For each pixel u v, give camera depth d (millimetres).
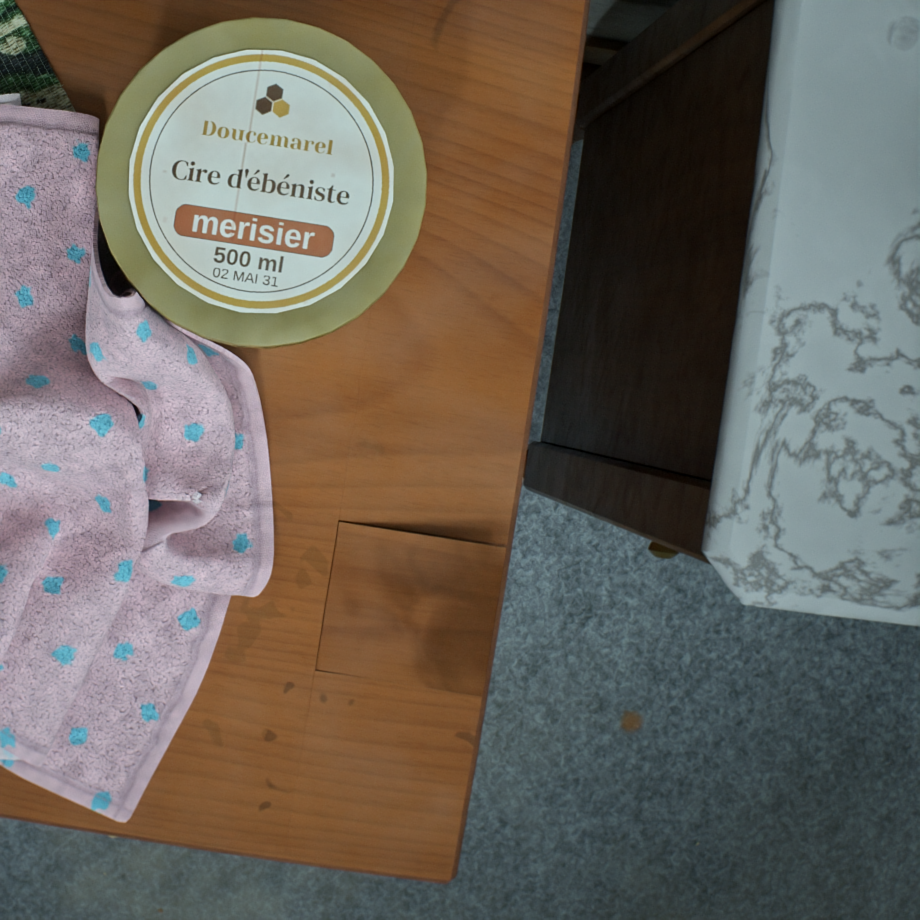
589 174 1309
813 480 764
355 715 718
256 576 712
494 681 1508
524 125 734
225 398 704
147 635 718
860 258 771
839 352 768
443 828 715
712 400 870
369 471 724
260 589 716
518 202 732
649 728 1505
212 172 667
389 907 1495
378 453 725
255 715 718
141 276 664
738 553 762
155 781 716
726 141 920
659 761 1503
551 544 1516
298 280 664
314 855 714
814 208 772
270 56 670
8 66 734
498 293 729
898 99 775
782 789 1501
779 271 770
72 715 716
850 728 1505
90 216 720
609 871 1497
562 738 1505
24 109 720
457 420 726
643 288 1068
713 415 864
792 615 1511
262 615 721
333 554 724
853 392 767
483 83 735
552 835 1499
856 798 1500
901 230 771
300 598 721
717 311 888
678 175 1020
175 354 677
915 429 766
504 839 1499
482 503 724
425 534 724
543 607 1512
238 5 737
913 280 770
